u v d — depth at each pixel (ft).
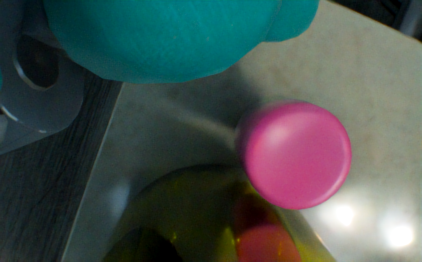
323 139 0.429
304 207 0.436
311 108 0.423
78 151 3.244
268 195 0.431
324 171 0.433
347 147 0.429
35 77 0.175
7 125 0.164
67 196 3.284
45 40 0.177
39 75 0.177
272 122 0.422
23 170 3.246
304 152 0.430
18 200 3.273
